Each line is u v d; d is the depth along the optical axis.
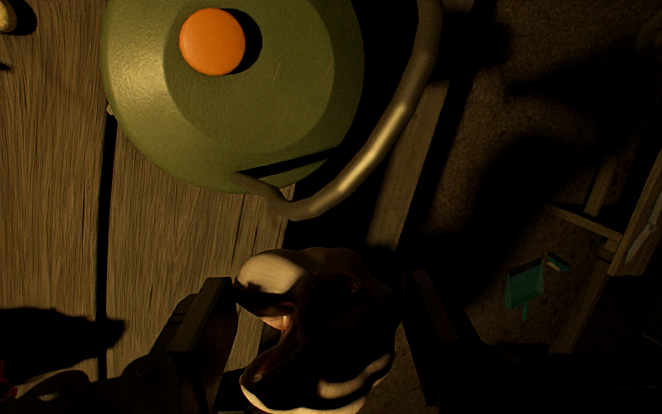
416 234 1.461
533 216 1.749
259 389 0.100
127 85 0.117
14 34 0.216
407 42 0.672
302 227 0.714
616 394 0.069
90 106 0.245
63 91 0.234
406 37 0.661
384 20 0.631
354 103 0.156
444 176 1.409
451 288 1.683
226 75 0.123
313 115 0.142
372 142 0.071
